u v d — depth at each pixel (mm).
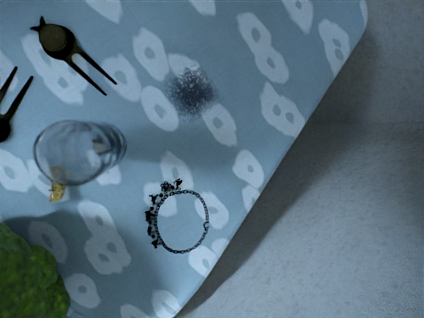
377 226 281
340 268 264
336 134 562
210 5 230
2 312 154
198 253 263
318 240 318
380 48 385
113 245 249
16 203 231
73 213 239
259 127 252
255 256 367
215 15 231
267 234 396
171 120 240
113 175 239
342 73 492
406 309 197
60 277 227
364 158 413
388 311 203
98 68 223
